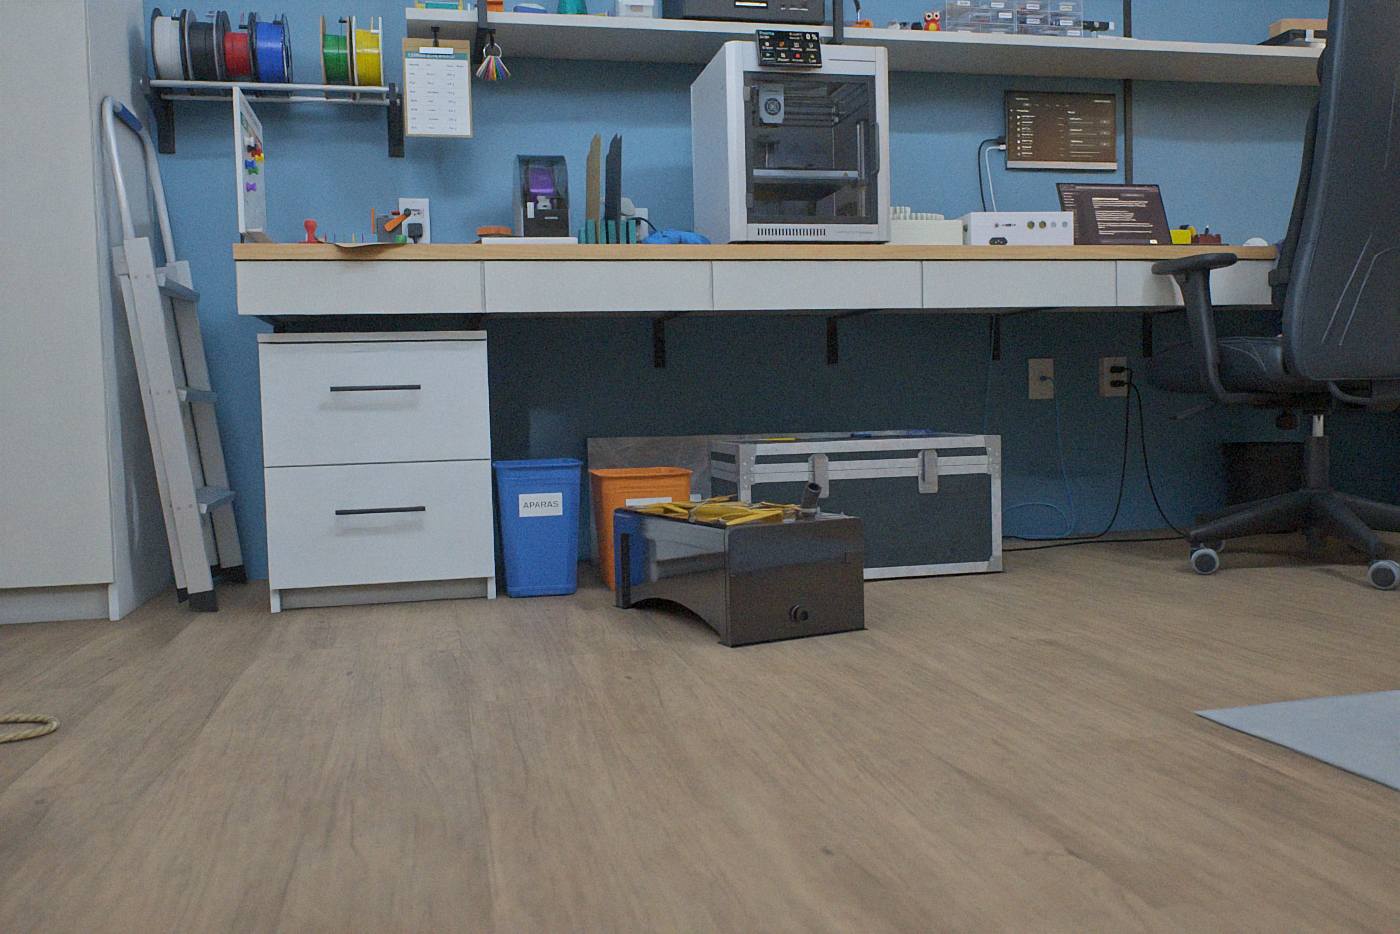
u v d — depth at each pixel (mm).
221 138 3032
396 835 1217
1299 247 2564
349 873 1121
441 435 2622
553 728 1601
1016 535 3565
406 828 1236
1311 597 2426
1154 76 3553
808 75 2718
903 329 3459
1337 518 2650
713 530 2130
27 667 2081
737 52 2678
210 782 1407
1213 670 1828
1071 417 3589
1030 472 3567
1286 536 3403
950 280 2797
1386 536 3344
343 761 1477
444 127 2916
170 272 2942
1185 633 2106
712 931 978
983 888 1049
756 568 2106
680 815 1253
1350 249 2531
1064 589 2603
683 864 1121
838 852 1140
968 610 2384
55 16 2441
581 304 2609
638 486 2708
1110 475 3626
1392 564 2475
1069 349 3578
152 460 2891
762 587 2113
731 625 2087
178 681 1941
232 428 3067
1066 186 3208
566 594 2702
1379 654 1905
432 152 3148
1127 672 1830
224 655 2139
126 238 2534
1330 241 2529
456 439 2629
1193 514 3694
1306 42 3444
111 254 2586
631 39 3052
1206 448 3695
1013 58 3320
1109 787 1305
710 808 1272
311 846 1193
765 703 1702
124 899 1075
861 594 2212
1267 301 2986
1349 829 1164
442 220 3161
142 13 2965
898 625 2249
